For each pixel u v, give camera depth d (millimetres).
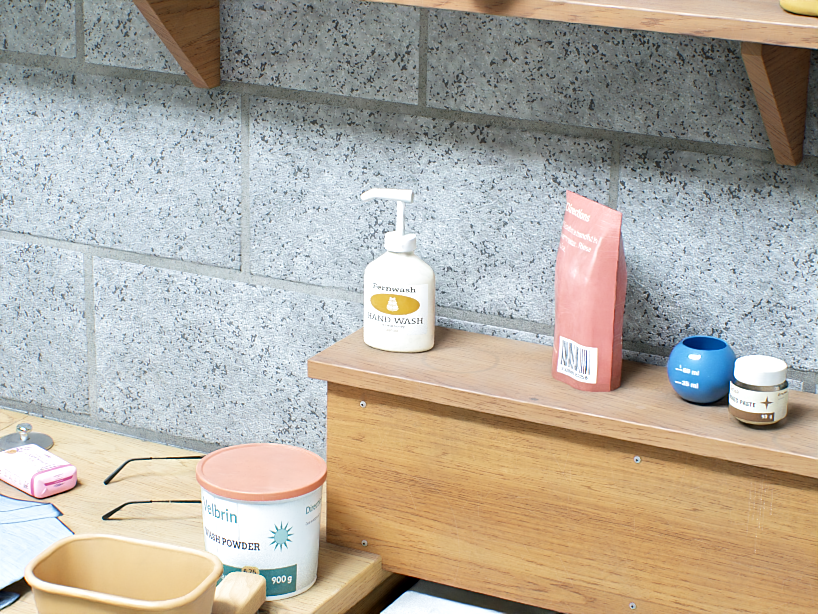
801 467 1951
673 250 2139
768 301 2107
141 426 2528
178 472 2430
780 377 1994
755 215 2088
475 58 2184
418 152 2247
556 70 2145
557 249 2202
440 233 2262
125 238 2461
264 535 2084
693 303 2145
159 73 2377
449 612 2195
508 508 2132
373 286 2189
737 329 2131
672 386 2076
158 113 2391
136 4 2192
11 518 2220
